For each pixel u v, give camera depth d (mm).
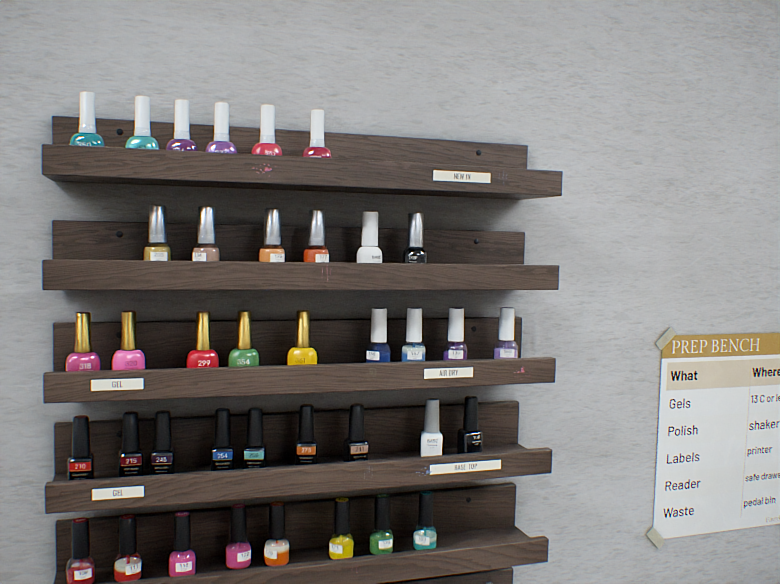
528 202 996
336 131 912
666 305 1073
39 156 815
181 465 871
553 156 1002
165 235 803
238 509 847
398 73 930
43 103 812
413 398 965
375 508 898
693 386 1094
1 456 823
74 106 822
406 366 853
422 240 884
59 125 808
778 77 1107
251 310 896
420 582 972
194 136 851
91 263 745
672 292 1074
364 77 918
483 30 960
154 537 867
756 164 1105
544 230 1006
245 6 869
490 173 868
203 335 811
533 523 1031
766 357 1132
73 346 827
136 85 840
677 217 1068
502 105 975
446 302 970
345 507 877
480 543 907
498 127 976
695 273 1084
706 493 1116
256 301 897
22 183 811
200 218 803
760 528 1155
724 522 1131
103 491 762
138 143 770
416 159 932
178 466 870
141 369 775
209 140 856
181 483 786
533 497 1028
